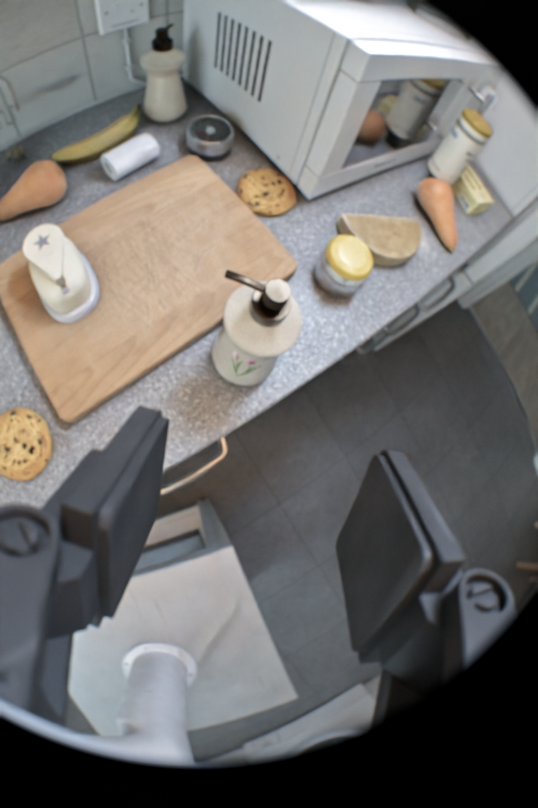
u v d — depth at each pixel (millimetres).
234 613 487
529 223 498
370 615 50
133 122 492
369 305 450
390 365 1380
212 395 413
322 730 774
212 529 713
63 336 404
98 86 516
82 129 526
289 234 474
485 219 515
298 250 468
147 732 232
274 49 332
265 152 497
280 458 1273
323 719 843
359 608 56
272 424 1307
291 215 484
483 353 1413
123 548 57
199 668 453
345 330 439
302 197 494
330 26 244
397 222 456
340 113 322
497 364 1400
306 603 1116
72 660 444
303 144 412
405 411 1329
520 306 1503
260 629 478
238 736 901
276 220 480
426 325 1437
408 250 446
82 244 437
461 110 411
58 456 388
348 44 244
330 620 1091
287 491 1241
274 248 442
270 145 474
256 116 457
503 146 459
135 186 464
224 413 408
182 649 460
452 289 589
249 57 377
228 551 518
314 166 420
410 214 500
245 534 1195
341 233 476
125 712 280
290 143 433
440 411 1332
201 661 457
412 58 252
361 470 1264
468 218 511
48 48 389
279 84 371
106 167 480
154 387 414
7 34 323
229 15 341
